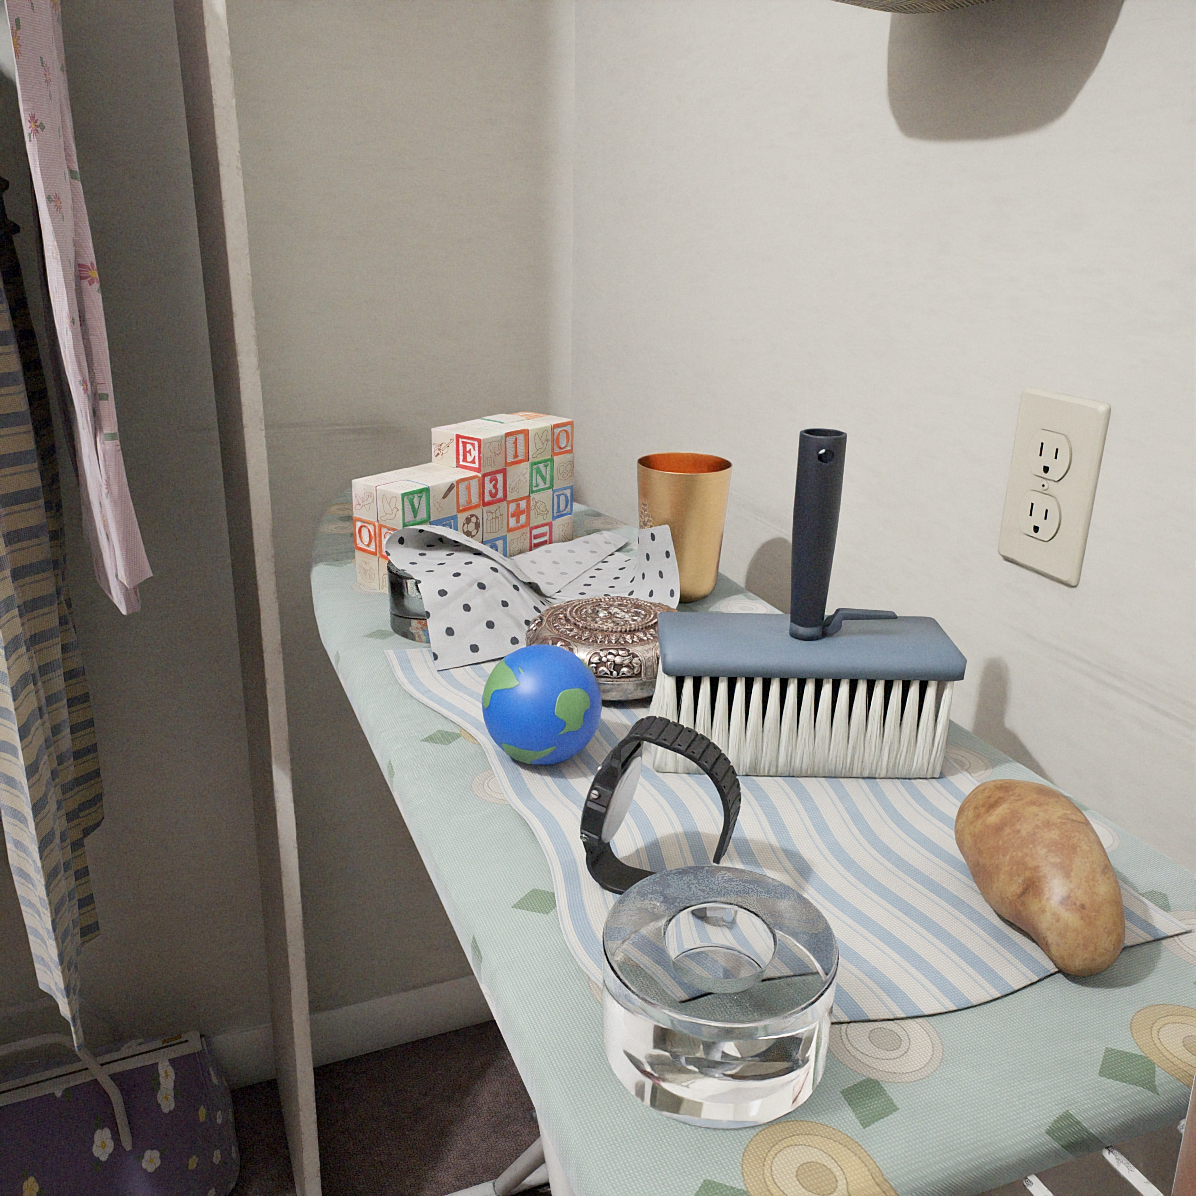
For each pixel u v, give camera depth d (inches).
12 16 26.51
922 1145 16.06
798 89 36.34
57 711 38.02
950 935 20.40
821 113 35.32
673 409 47.19
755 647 25.06
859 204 34.01
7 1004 57.28
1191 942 20.57
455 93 51.33
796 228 37.26
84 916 41.13
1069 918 18.87
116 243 48.12
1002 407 29.35
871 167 33.30
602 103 50.49
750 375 41.02
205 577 54.06
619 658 28.17
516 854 22.61
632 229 49.01
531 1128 61.16
